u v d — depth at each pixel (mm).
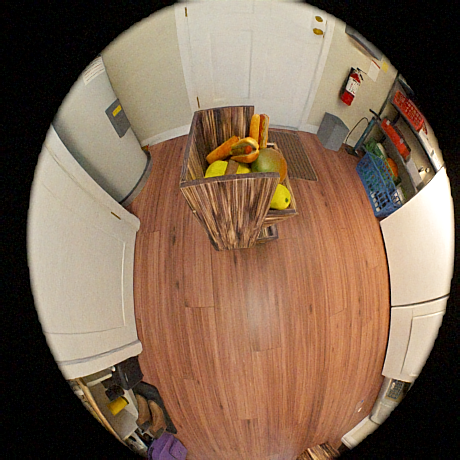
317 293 626
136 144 638
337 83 471
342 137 799
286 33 215
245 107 324
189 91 613
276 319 593
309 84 576
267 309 607
